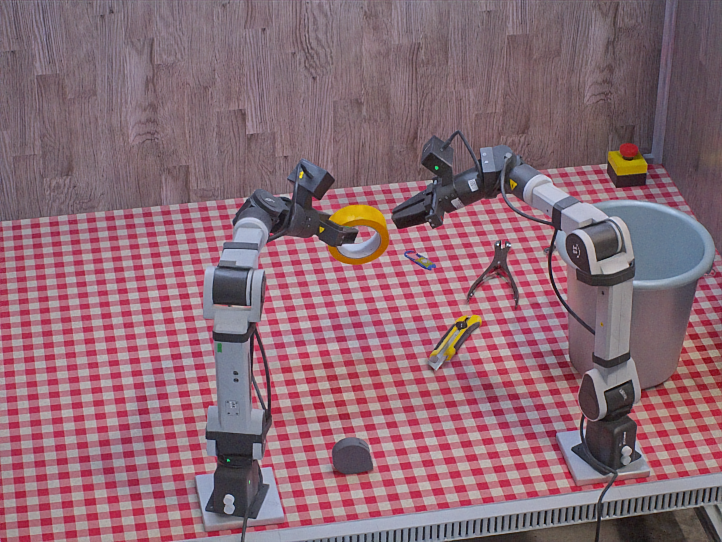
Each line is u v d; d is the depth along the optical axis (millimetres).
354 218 3402
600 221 3174
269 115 3984
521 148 4149
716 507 3994
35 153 3924
